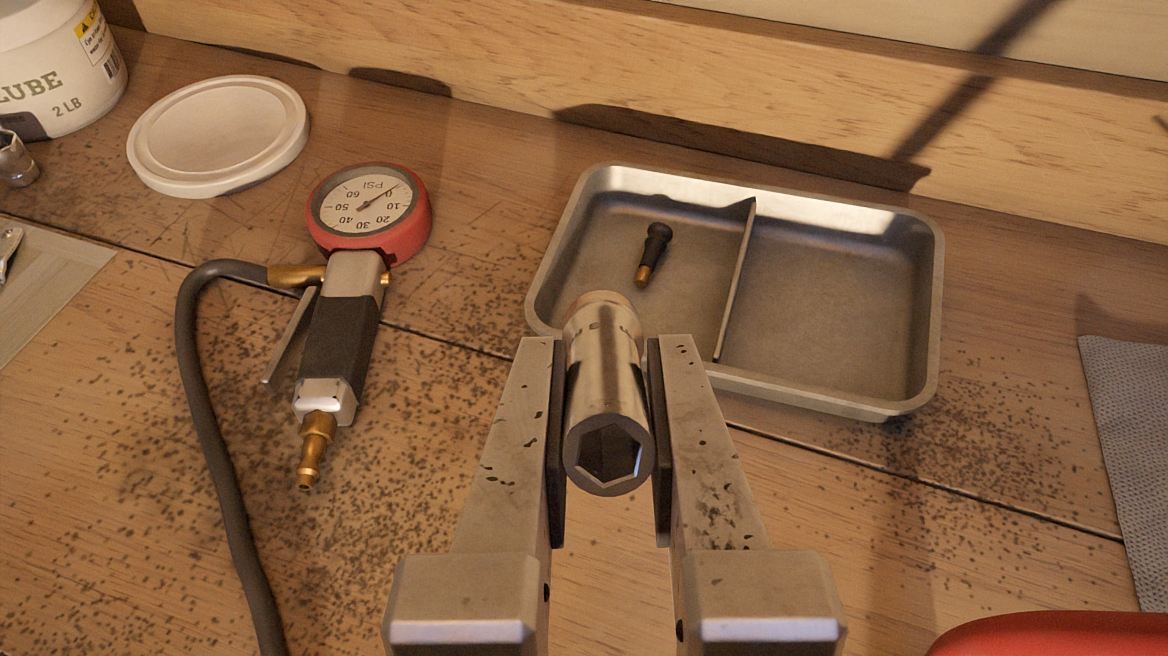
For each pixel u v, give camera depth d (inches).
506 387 5.10
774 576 3.56
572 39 20.17
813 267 18.68
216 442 16.15
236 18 23.93
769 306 18.04
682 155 21.32
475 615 3.44
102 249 20.01
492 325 18.12
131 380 17.61
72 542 15.37
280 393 17.22
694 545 3.91
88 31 21.97
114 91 23.33
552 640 13.88
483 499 4.23
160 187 21.02
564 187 20.76
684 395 4.96
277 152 21.39
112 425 16.93
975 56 17.50
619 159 21.33
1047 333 17.35
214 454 15.95
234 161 21.32
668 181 19.27
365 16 22.06
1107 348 16.87
